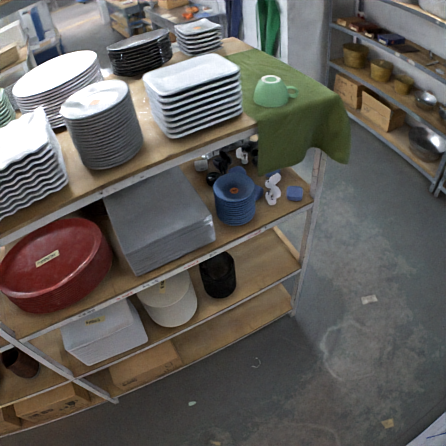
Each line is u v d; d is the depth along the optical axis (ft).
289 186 3.861
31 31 18.804
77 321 4.002
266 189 3.988
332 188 8.426
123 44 3.281
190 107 2.307
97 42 19.013
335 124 2.954
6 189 2.021
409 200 7.875
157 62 3.347
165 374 5.478
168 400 5.580
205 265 4.412
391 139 8.815
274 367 5.780
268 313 6.018
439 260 6.634
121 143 2.309
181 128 2.399
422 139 8.514
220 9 11.112
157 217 3.326
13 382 4.088
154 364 5.165
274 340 6.122
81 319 4.016
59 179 2.230
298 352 5.901
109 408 5.530
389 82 8.429
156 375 5.412
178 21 10.746
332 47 9.555
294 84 2.958
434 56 6.790
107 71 8.264
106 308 4.091
